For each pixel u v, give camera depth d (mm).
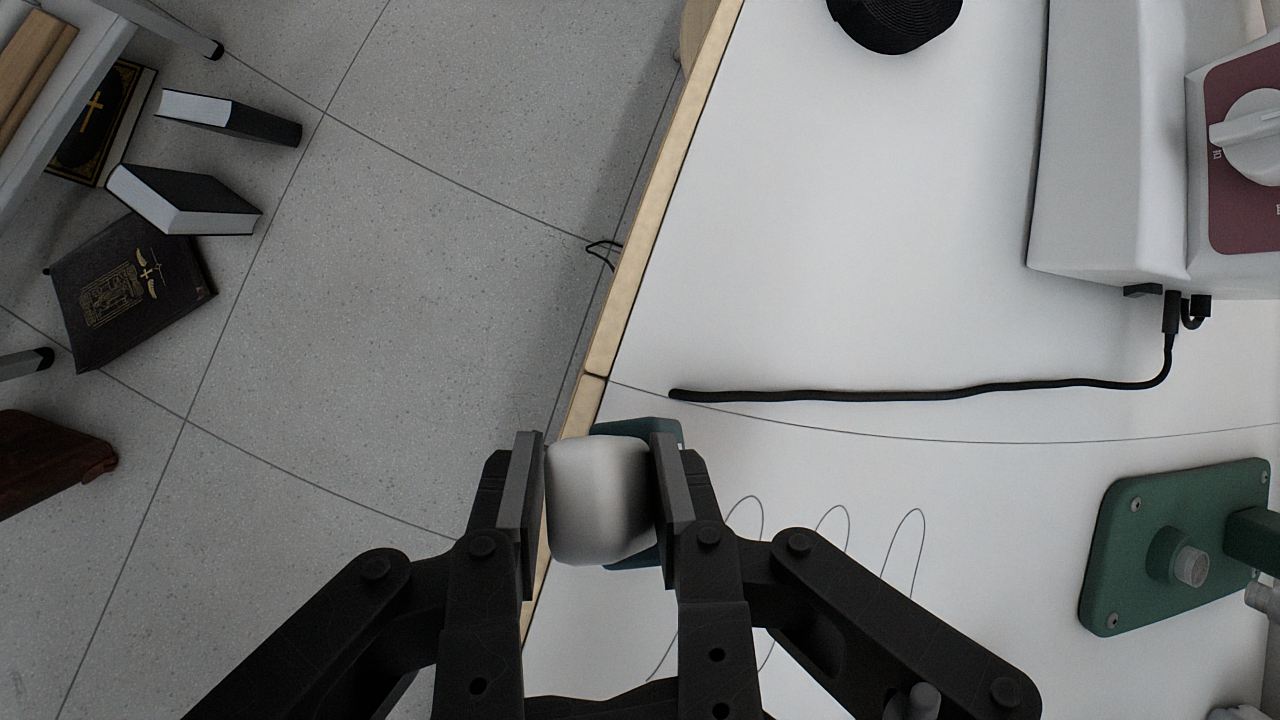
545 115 865
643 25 1003
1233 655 184
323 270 603
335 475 477
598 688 110
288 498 430
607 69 943
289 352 526
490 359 663
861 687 51
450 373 627
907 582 168
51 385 326
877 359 214
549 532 79
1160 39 252
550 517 82
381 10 806
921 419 207
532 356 692
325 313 578
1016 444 216
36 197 401
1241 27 301
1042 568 187
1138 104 231
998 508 197
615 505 85
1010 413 222
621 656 119
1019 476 208
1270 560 178
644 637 126
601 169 867
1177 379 266
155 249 459
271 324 529
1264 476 240
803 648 61
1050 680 156
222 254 532
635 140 911
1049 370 240
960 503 193
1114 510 202
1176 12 269
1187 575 171
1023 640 165
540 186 814
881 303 226
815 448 187
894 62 283
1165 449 241
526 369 679
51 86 357
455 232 725
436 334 644
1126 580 183
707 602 59
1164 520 206
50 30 355
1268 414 283
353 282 618
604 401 168
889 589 64
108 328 382
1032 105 308
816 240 229
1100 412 239
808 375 201
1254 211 174
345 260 626
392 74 776
